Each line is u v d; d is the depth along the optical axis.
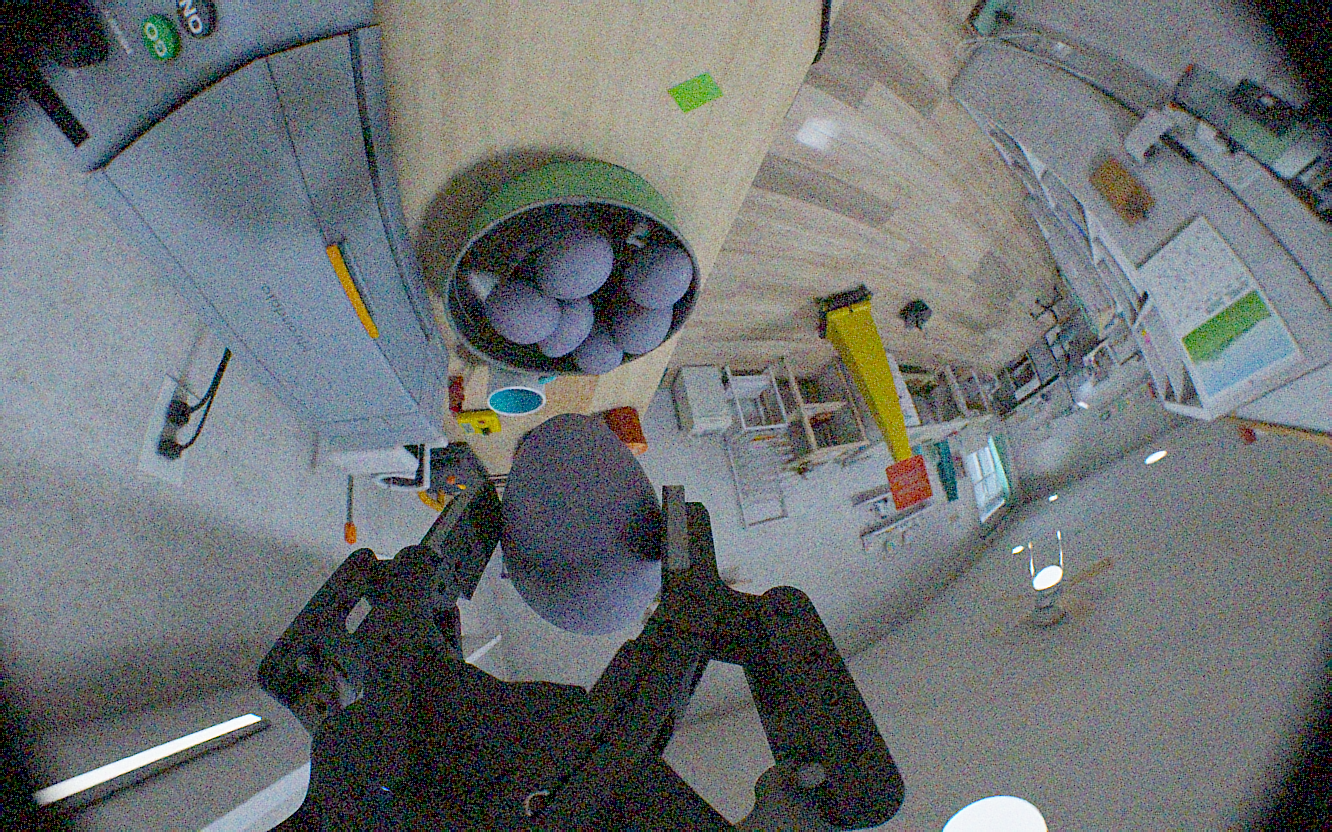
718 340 2.226
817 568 2.410
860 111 0.778
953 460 3.297
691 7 0.116
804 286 1.826
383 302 0.225
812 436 2.317
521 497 0.099
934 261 1.621
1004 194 0.954
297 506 0.350
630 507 0.103
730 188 0.312
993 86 0.330
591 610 0.093
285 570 0.270
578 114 0.208
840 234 1.451
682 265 0.280
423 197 0.230
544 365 0.426
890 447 1.704
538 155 0.237
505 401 0.482
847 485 2.774
